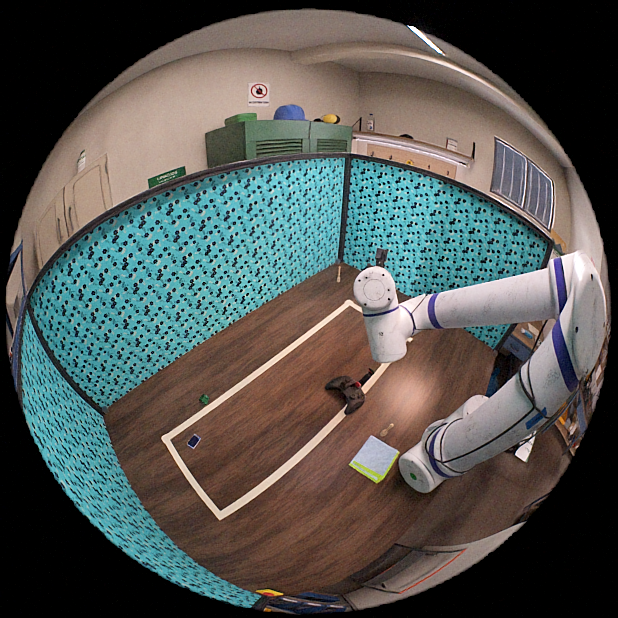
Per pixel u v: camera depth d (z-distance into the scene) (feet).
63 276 1.272
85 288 1.619
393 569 1.234
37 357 0.752
